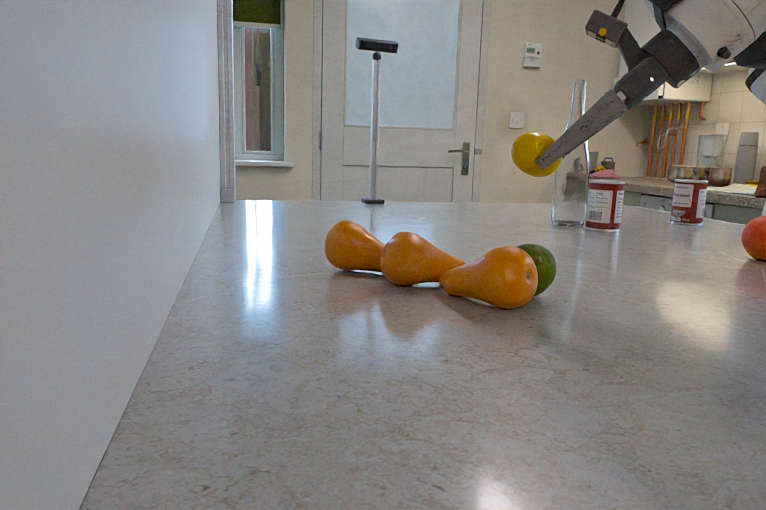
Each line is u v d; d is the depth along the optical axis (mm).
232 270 789
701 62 652
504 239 1132
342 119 3098
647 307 665
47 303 234
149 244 474
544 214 1596
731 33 621
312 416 375
